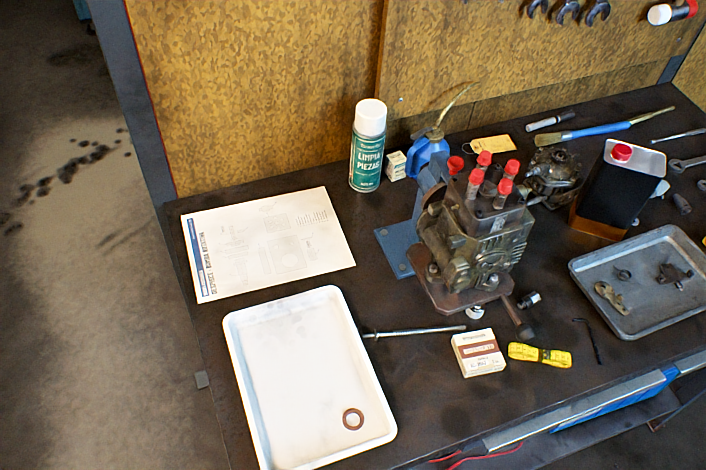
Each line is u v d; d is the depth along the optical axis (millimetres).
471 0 1041
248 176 1225
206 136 1103
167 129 1057
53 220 2245
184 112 1043
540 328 1057
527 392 981
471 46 1125
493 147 1340
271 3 945
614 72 1416
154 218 2276
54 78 2753
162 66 958
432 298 960
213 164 1163
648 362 1027
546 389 986
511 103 1361
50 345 1930
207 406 1833
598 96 1466
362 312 1058
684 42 1364
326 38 1035
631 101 1470
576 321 1070
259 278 1090
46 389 1839
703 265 1144
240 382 933
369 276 1106
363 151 1144
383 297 1080
